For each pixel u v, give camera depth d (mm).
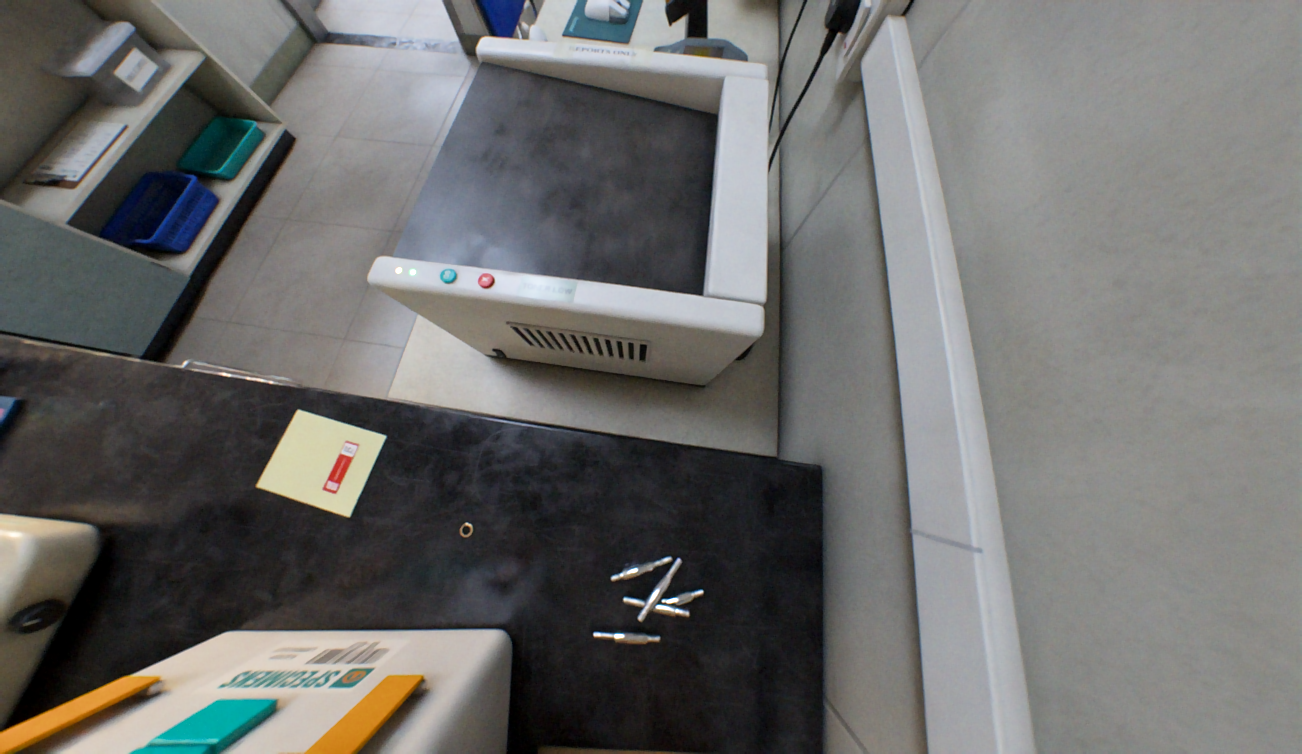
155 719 177
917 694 187
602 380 456
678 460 319
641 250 300
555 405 445
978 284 189
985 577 151
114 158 1049
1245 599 91
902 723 193
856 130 344
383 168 1536
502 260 280
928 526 181
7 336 899
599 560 292
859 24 301
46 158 1031
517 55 335
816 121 450
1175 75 119
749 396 450
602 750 248
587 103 346
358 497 306
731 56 495
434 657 234
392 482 311
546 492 310
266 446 320
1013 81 182
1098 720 116
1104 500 124
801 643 273
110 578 283
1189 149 114
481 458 319
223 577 284
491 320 295
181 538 293
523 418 439
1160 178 120
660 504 307
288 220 1443
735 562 292
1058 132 156
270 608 278
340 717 179
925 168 230
